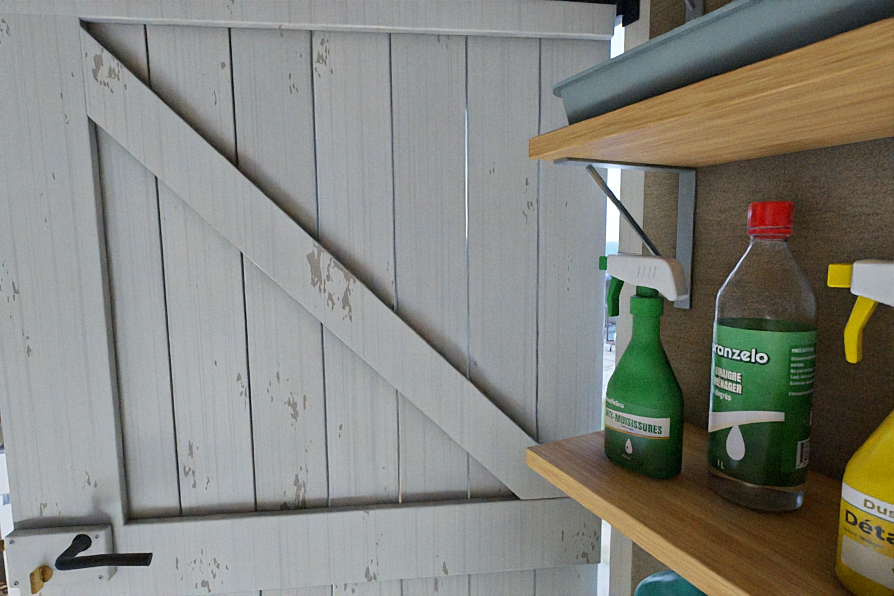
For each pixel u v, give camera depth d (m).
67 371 0.691
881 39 0.250
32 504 0.706
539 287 0.767
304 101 0.702
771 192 0.532
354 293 0.721
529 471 0.780
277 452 0.753
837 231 0.477
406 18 0.687
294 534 0.750
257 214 0.695
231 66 0.692
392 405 0.763
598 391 0.795
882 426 0.320
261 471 0.753
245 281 0.721
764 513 0.430
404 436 0.770
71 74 0.651
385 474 0.774
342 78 0.704
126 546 0.726
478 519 0.778
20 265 0.670
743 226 0.562
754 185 0.548
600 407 0.799
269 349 0.735
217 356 0.728
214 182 0.685
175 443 0.738
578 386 0.791
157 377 0.723
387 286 0.742
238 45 0.686
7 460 0.696
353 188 0.722
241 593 0.771
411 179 0.729
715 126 0.388
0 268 0.668
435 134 0.725
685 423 0.642
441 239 0.743
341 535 0.758
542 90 0.735
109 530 0.714
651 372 0.490
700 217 0.612
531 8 0.703
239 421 0.742
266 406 0.744
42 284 0.676
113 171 0.687
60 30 0.644
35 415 0.693
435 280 0.749
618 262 0.519
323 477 0.765
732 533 0.401
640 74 0.408
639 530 0.418
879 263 0.313
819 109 0.340
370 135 0.716
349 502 0.773
